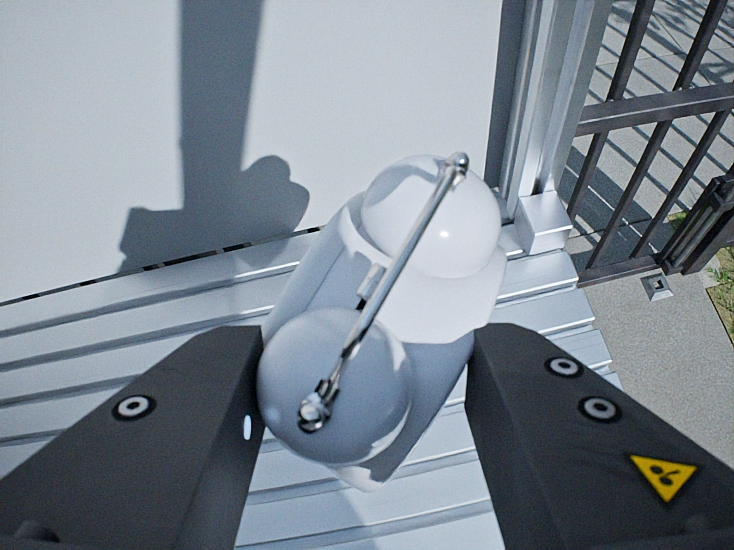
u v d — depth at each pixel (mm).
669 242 1044
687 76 630
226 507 84
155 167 371
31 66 272
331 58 320
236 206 431
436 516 358
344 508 357
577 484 69
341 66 327
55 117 310
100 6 253
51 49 267
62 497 66
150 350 437
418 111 376
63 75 284
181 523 63
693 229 987
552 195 426
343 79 337
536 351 107
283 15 286
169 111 329
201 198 413
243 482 97
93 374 431
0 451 402
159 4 262
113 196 388
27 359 448
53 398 436
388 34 312
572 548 58
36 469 71
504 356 105
